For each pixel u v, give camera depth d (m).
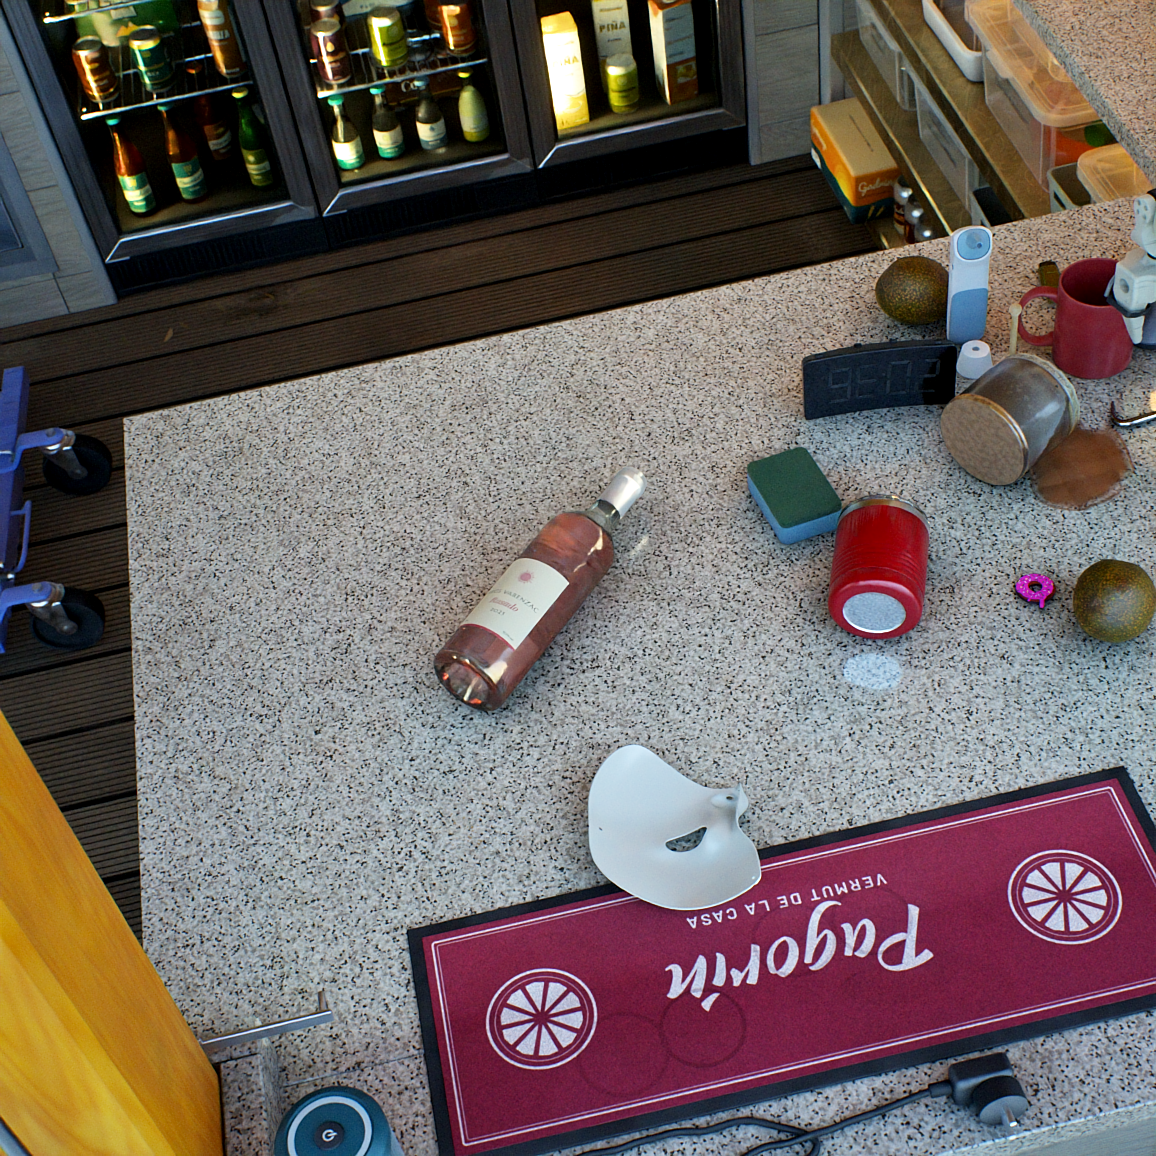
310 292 3.596
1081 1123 1.290
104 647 2.991
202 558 1.787
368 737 1.604
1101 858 1.427
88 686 2.936
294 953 1.458
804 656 1.611
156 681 1.680
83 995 1.022
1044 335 1.842
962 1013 1.349
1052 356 1.841
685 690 1.599
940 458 1.763
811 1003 1.369
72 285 3.594
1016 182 2.663
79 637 2.985
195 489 1.858
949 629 1.613
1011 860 1.435
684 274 3.503
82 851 1.093
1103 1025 1.334
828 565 1.683
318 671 1.666
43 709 2.914
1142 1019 1.333
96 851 2.702
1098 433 1.761
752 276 3.480
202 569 1.776
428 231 3.698
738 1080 1.333
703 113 3.598
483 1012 1.396
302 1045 1.400
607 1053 1.360
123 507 3.224
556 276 3.543
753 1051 1.347
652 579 1.697
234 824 1.555
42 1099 1.049
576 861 1.488
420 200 3.633
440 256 3.636
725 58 3.512
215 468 1.877
